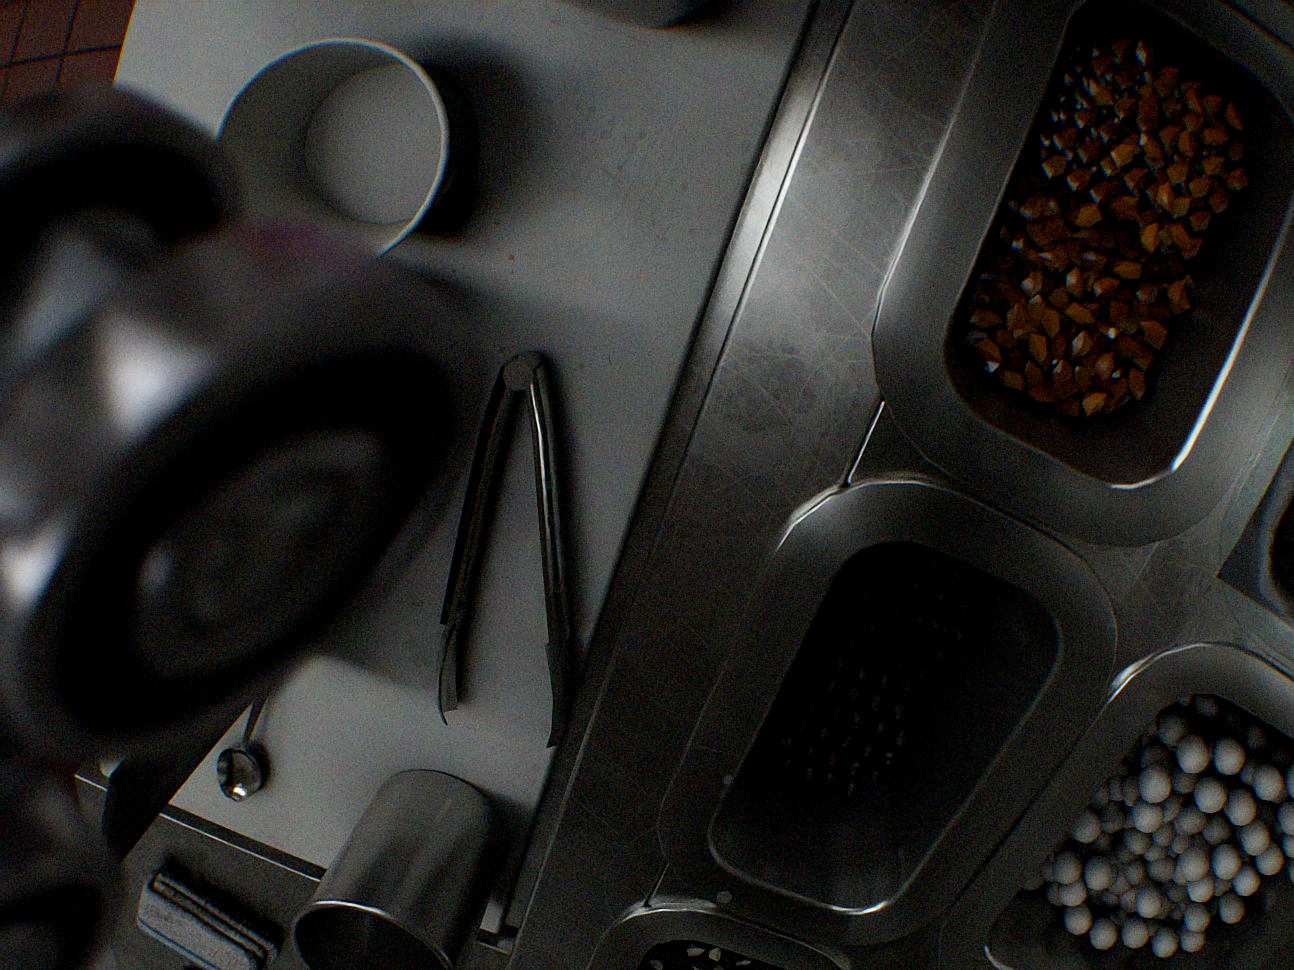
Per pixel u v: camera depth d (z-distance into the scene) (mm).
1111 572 227
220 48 249
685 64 242
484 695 442
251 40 247
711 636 272
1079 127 161
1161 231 172
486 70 253
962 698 306
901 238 185
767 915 337
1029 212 185
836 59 157
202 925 594
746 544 250
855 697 317
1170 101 144
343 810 517
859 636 304
